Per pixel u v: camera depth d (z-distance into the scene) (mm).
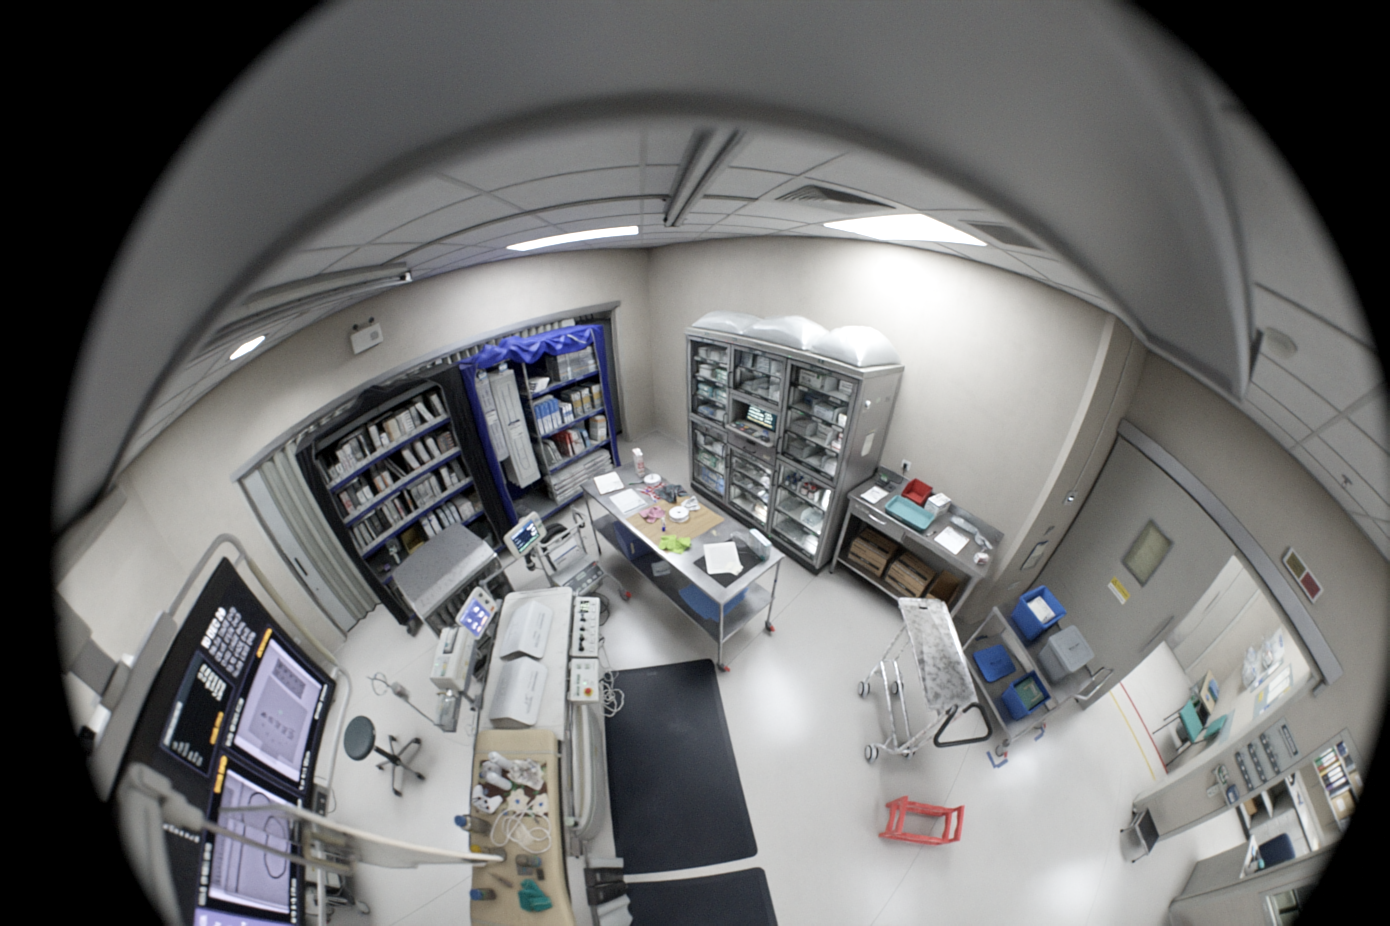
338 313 1383
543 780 1280
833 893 1467
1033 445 1986
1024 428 1991
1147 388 1340
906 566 2991
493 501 3072
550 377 3336
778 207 1485
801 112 140
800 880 1552
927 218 1082
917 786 1963
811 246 2504
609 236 2464
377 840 315
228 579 392
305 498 1767
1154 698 1967
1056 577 2598
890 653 2825
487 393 2661
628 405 5165
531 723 1529
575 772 1526
